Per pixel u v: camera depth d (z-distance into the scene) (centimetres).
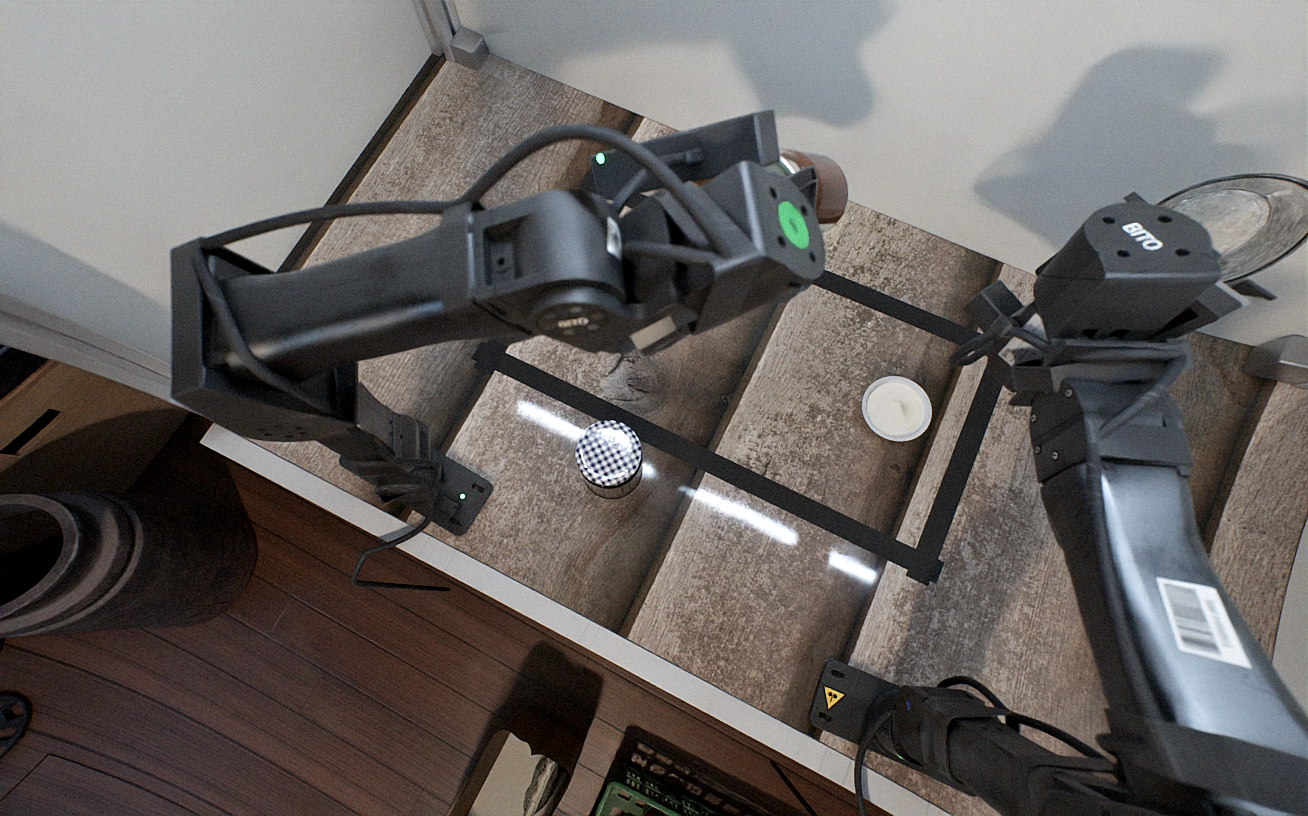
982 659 77.4
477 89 100.4
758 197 33.4
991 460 83.8
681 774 146.5
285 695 152.1
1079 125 69.4
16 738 150.9
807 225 36.2
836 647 78.0
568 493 83.3
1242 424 84.8
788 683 77.0
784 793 145.3
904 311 89.6
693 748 147.9
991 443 84.4
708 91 88.1
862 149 84.8
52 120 63.4
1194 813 34.6
